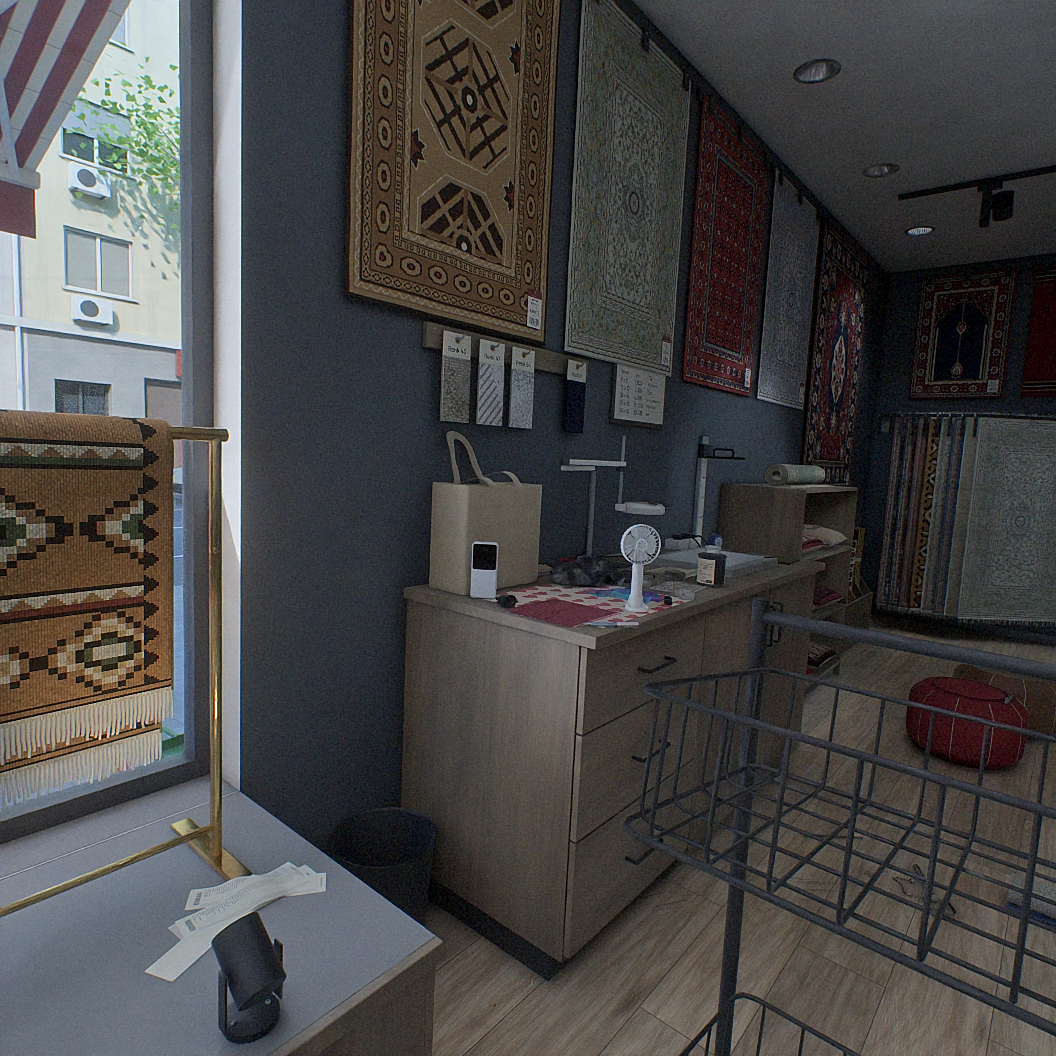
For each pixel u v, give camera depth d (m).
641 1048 1.459
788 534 3.335
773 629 2.322
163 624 1.173
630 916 1.878
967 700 2.923
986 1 2.397
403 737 1.915
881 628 5.431
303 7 1.515
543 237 2.203
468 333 1.990
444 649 1.784
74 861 1.305
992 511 4.946
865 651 4.723
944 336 5.504
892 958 0.397
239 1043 0.928
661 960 1.719
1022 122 3.204
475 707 1.718
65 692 1.066
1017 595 5.025
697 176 2.971
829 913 1.931
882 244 5.034
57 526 1.034
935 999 1.634
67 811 1.433
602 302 2.504
